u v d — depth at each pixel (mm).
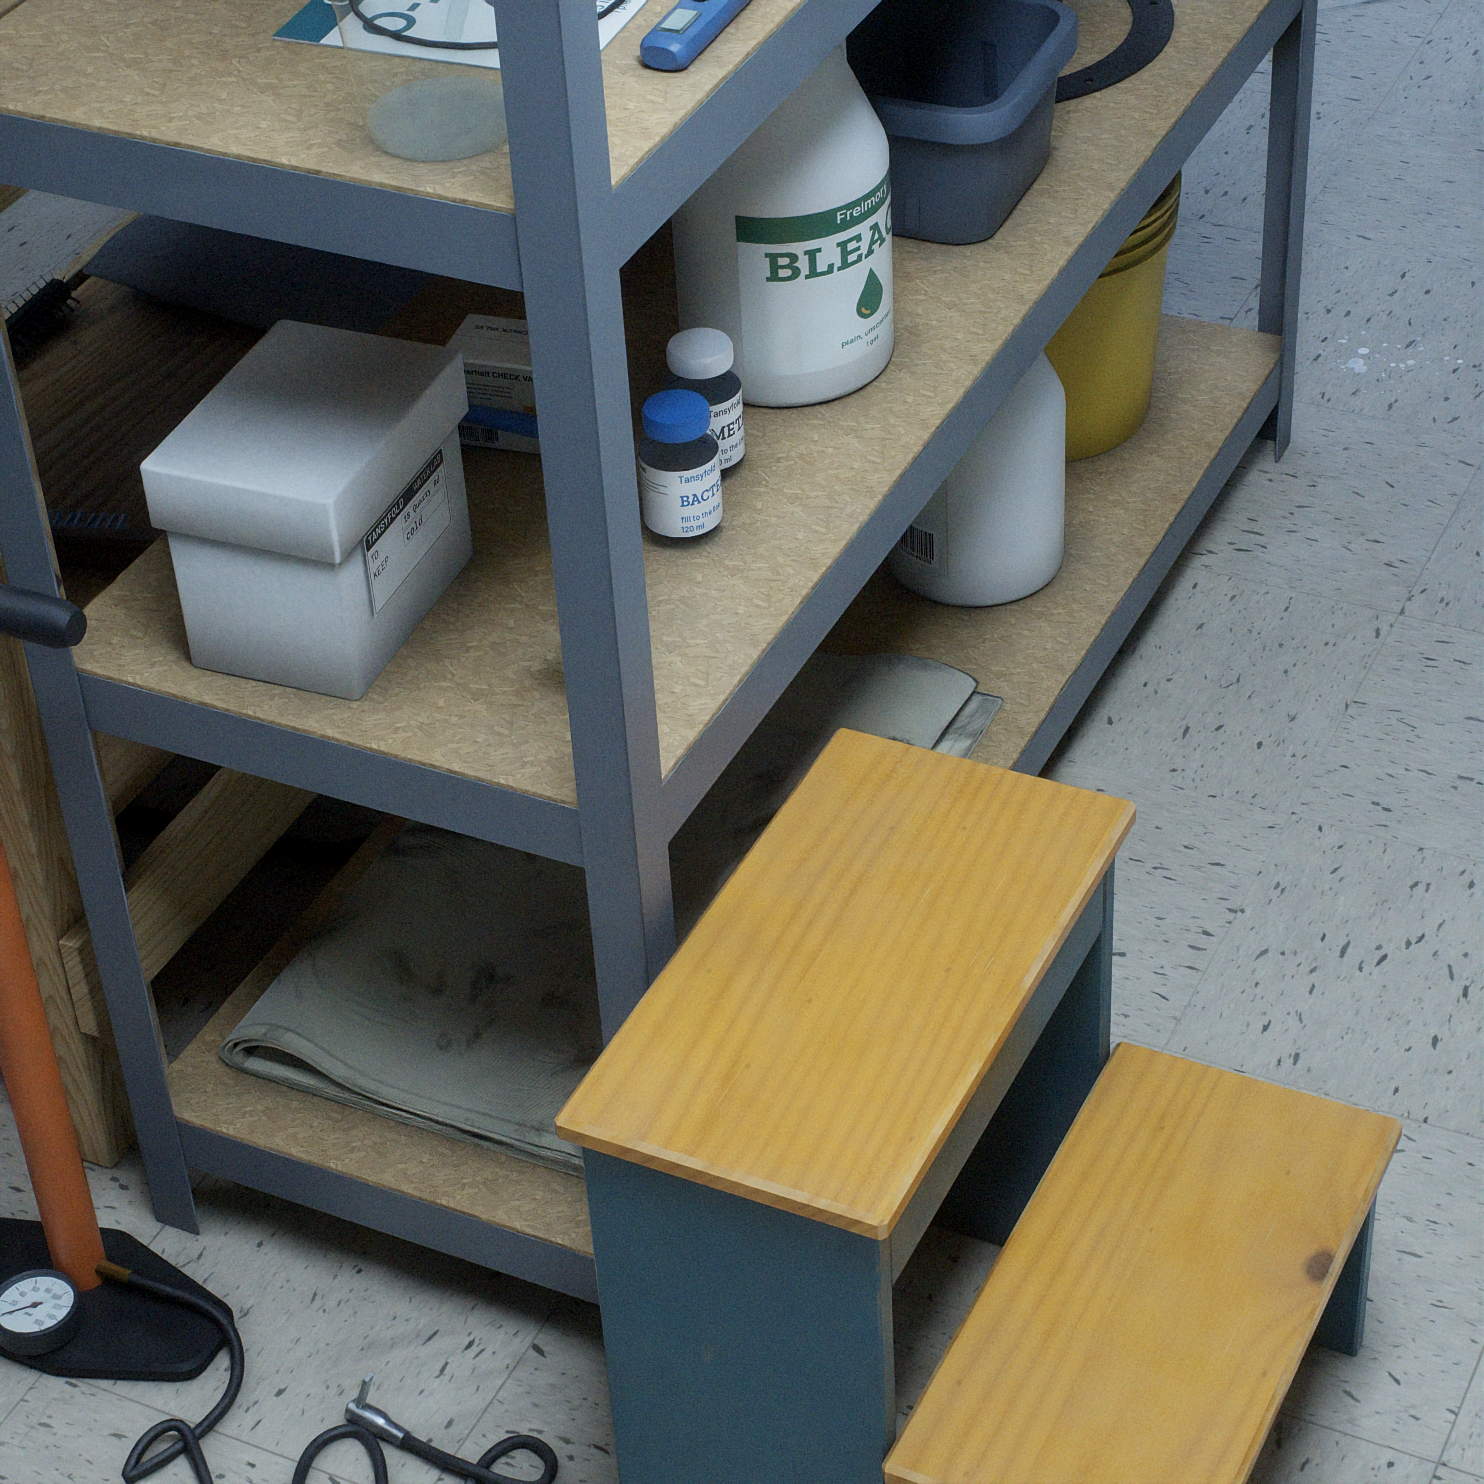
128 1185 2439
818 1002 1942
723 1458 2020
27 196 3672
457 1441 2231
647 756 1919
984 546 2713
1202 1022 2519
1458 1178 2377
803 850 2053
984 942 1977
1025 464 2675
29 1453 2242
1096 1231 2070
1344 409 3190
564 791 1952
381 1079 2312
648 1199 1900
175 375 2870
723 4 1836
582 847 1958
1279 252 3026
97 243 3102
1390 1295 2292
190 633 2051
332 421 2001
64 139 1809
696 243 2219
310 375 2044
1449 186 3527
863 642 2727
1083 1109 2157
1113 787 2750
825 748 2135
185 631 2101
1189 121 2611
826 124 2166
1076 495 2883
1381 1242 2331
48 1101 2224
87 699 2090
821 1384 1931
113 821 2339
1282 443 3120
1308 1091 2455
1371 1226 2179
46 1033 2199
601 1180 1910
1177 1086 2169
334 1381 2279
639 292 2410
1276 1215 2073
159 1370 2278
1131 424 2939
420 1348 2299
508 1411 2250
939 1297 2312
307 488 1943
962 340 2334
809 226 2184
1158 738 2799
